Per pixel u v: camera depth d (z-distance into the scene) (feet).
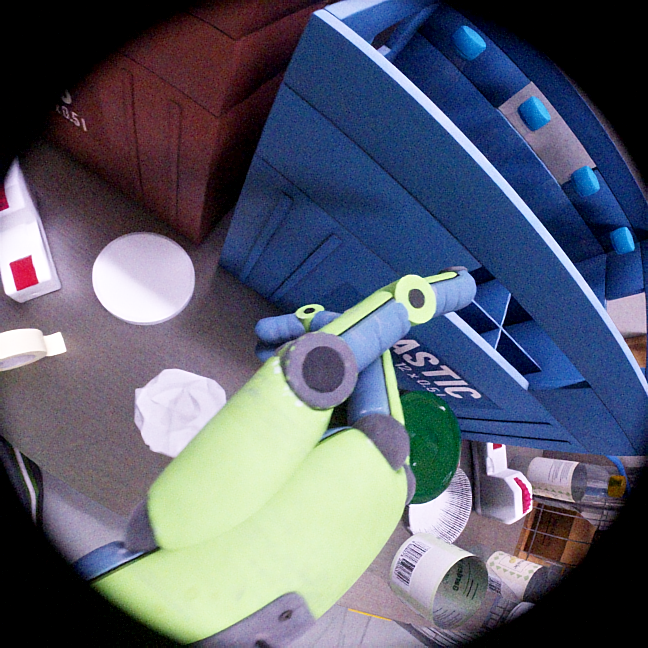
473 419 1.105
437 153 0.397
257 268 0.947
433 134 0.378
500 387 0.827
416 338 0.832
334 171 0.507
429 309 0.331
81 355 0.861
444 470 0.750
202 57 0.433
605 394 0.616
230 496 0.198
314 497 0.211
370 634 3.854
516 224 0.423
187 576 0.171
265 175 0.592
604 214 1.122
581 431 0.797
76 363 0.851
